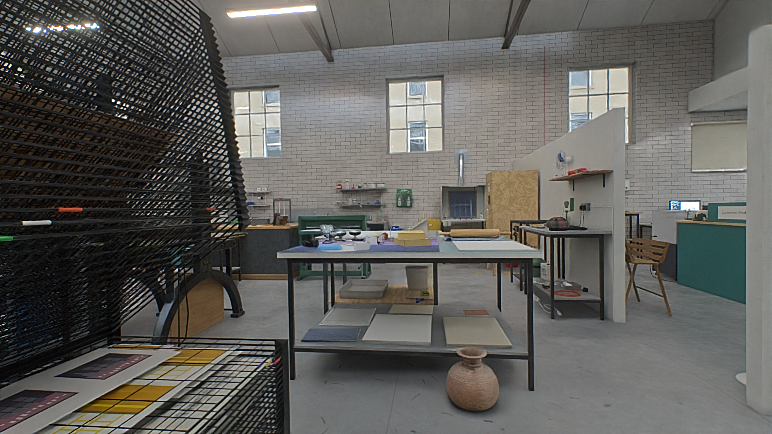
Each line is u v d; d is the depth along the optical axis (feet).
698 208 23.695
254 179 28.504
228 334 11.344
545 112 25.665
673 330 11.074
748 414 6.686
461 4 23.945
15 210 2.262
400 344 8.107
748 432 6.169
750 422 6.446
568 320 12.138
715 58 24.145
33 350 4.286
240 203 4.856
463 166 26.190
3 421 3.202
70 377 4.000
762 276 6.625
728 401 7.118
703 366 8.630
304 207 28.060
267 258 20.004
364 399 7.325
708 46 24.298
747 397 6.989
